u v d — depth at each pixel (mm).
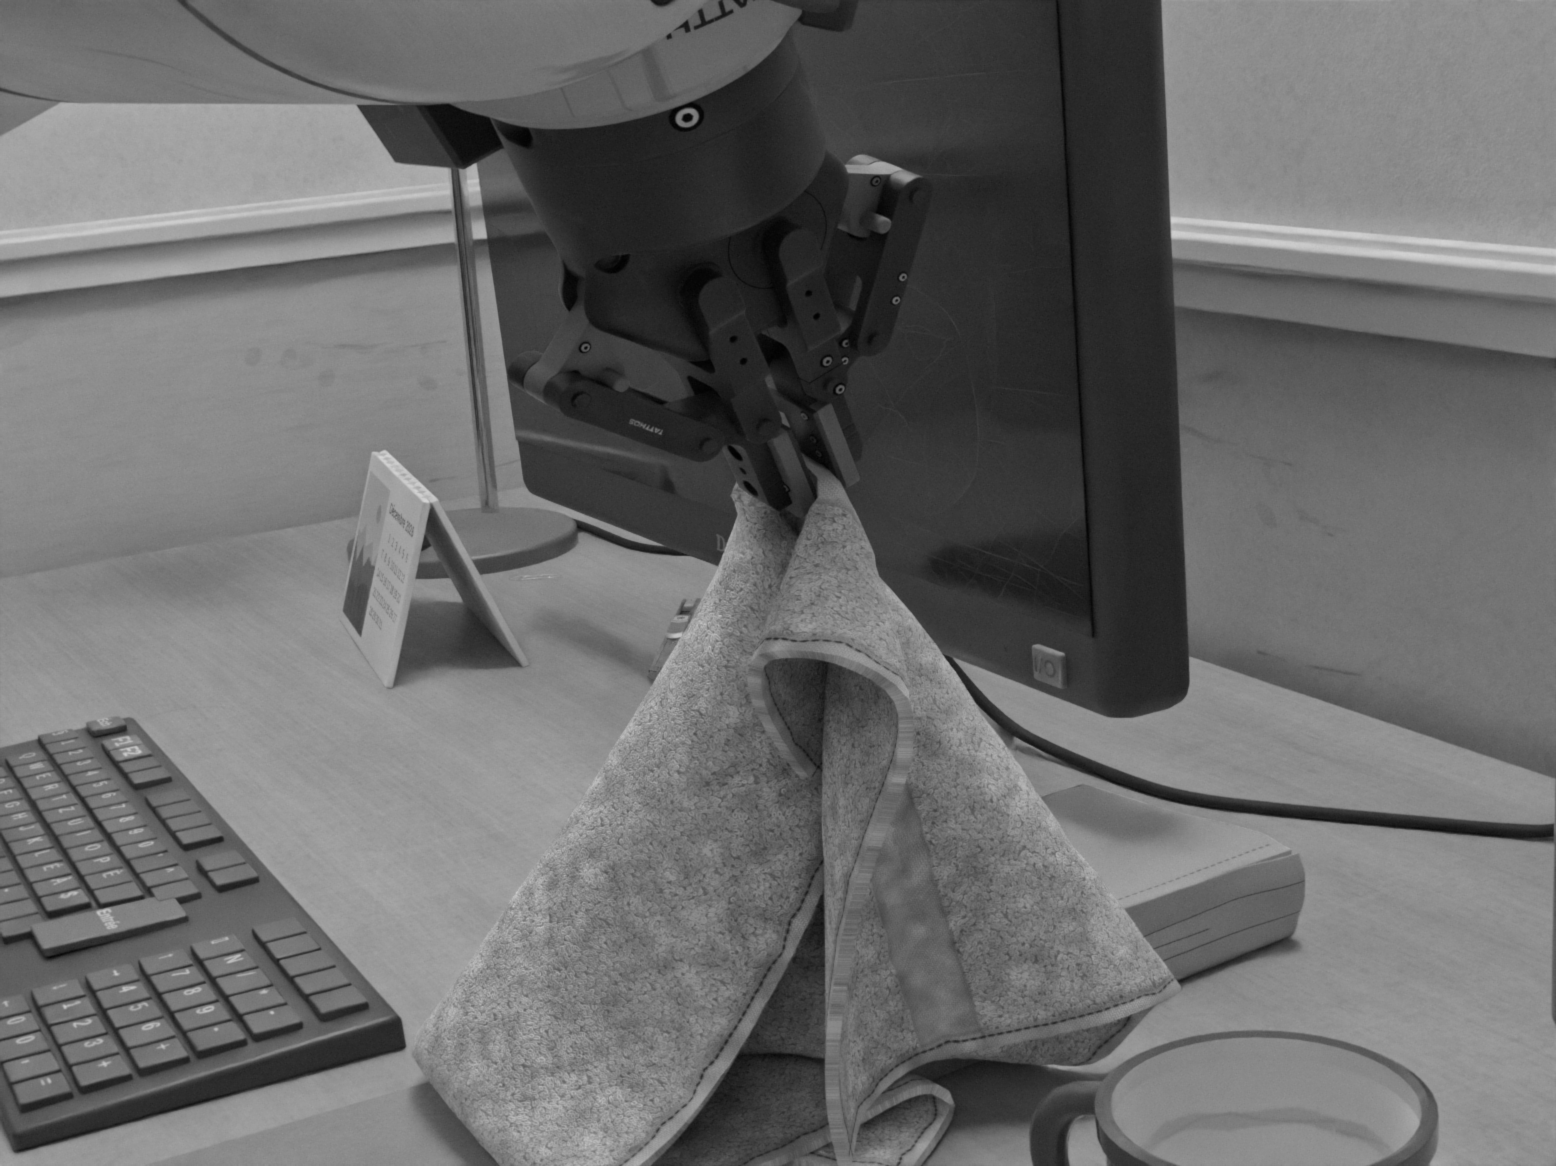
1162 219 781
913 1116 723
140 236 1557
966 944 706
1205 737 1063
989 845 701
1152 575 817
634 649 1269
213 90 309
